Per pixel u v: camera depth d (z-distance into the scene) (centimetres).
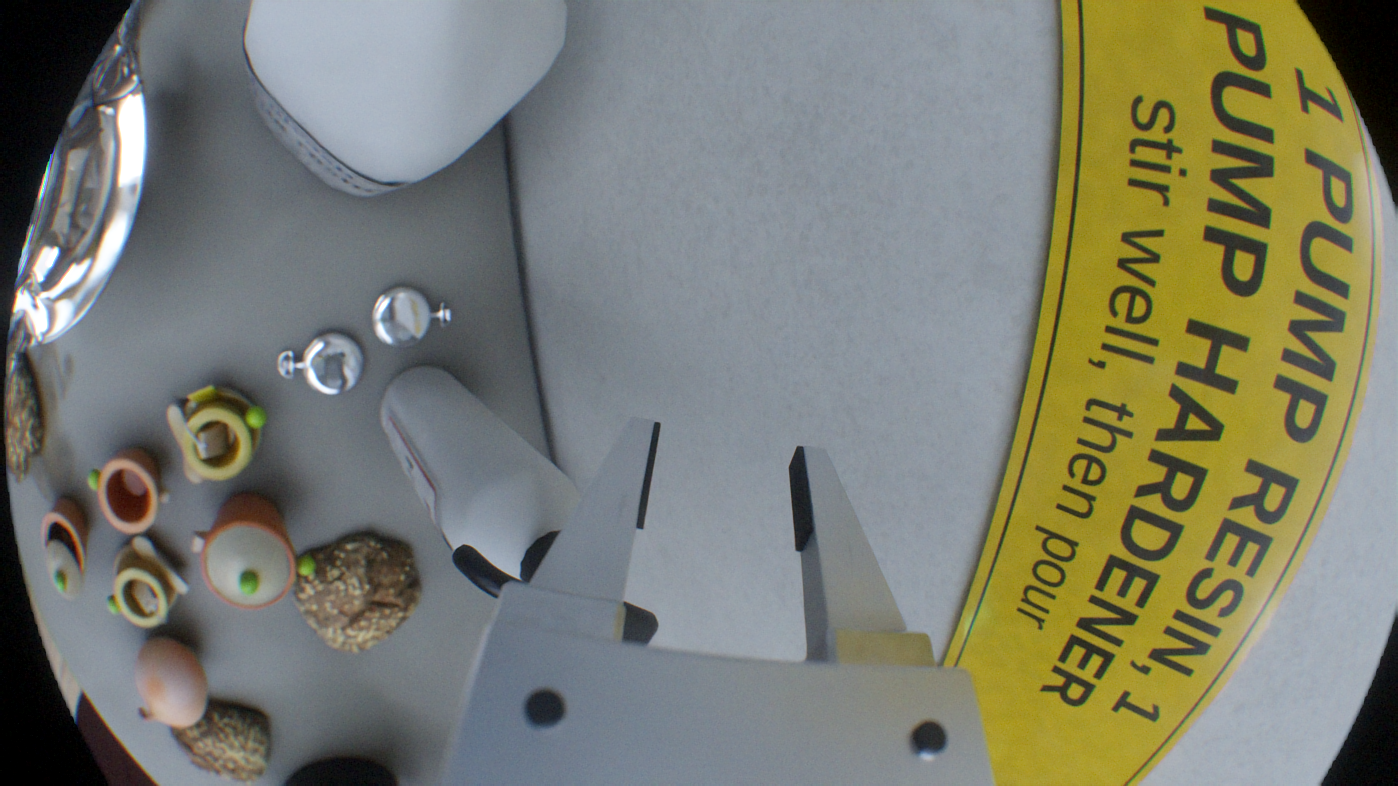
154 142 19.4
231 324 28.2
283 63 14.3
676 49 23.8
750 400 28.6
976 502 20.1
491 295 42.2
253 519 27.7
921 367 20.2
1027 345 16.7
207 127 22.3
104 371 21.0
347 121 17.1
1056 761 19.3
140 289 22.2
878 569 12.4
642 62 25.9
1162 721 14.8
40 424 15.3
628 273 33.3
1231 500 11.9
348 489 37.9
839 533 13.2
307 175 29.0
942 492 21.2
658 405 35.7
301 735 38.1
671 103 25.4
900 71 16.4
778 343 25.7
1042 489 17.3
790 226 22.8
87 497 20.7
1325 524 9.2
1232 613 12.2
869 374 22.3
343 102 16.4
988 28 13.5
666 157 27.1
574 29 29.2
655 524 41.8
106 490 20.3
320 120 16.9
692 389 32.2
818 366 24.3
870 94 17.6
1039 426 16.8
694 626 43.0
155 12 13.2
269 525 28.5
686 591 41.8
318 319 32.8
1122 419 14.4
